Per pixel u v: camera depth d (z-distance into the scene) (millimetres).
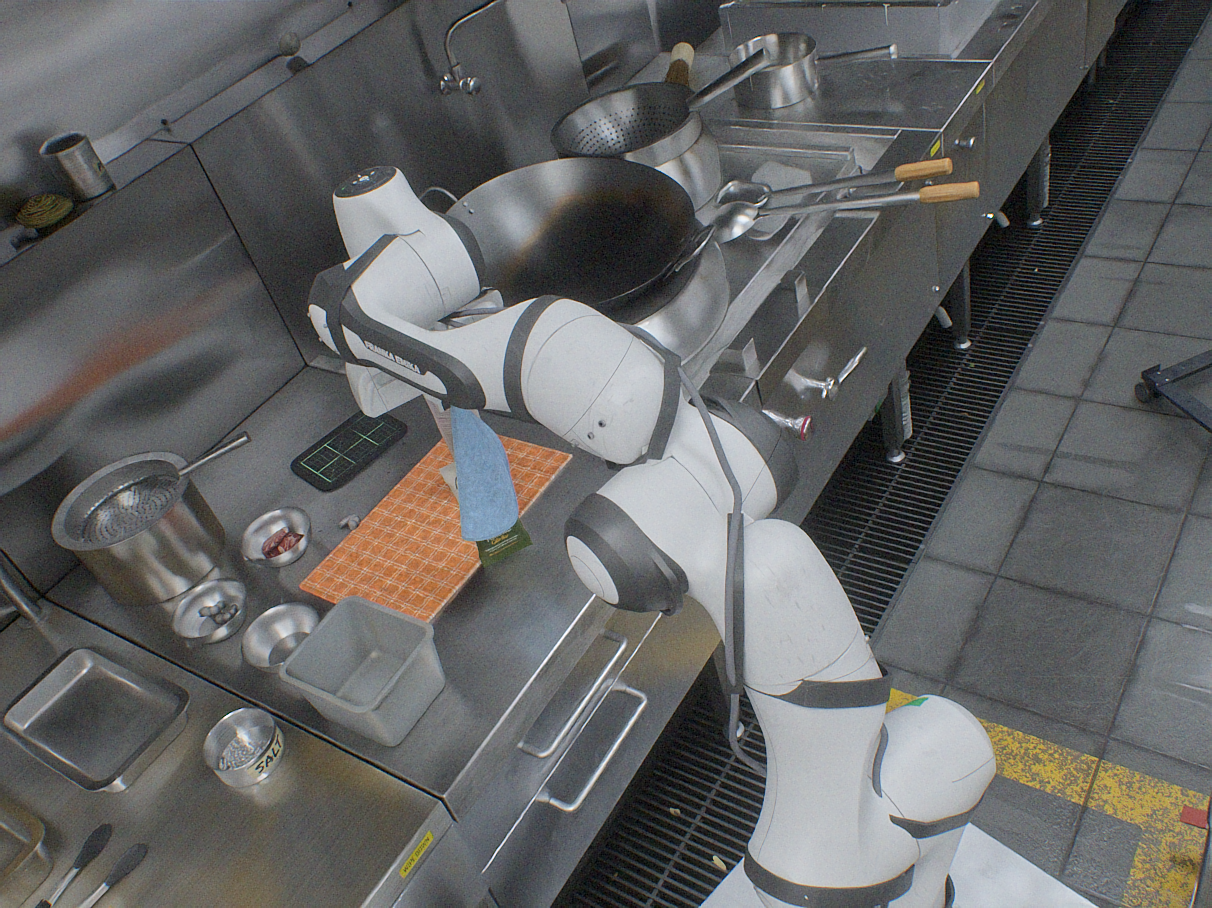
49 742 1483
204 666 1529
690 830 2059
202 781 1378
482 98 2305
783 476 935
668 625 1698
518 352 941
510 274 2033
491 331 969
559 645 1416
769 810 945
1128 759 1970
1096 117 3636
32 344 1634
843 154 2261
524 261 2061
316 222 2015
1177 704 2028
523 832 1476
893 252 2155
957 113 2231
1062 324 2899
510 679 1388
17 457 1650
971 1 2606
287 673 1351
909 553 2451
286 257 1976
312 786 1334
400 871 1239
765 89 2392
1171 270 2962
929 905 1018
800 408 1940
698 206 2254
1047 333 2885
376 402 1284
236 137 1844
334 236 2055
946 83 2321
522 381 945
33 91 1678
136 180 1716
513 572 1530
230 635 1555
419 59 2141
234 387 1940
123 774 1366
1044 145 3110
